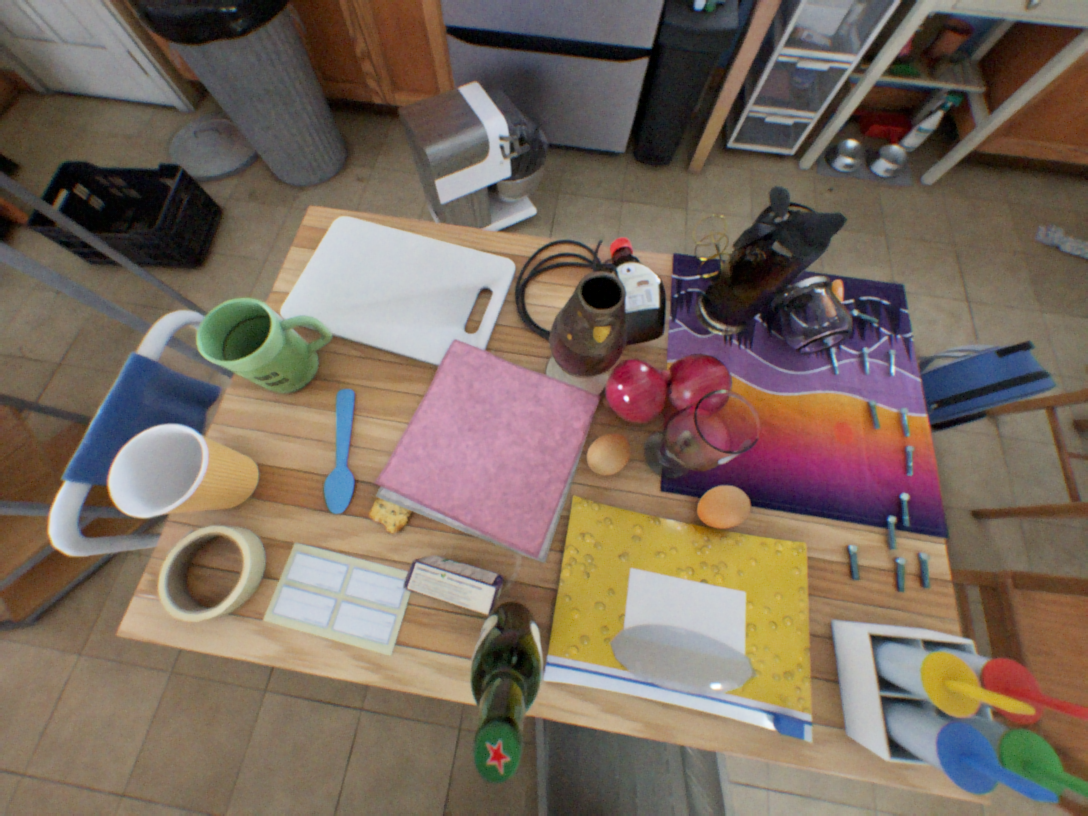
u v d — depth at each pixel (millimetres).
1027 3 1218
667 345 507
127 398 530
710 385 409
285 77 1394
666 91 1503
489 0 1306
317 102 1559
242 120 1483
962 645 366
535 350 503
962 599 1072
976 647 1029
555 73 1480
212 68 1300
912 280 1625
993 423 1423
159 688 1134
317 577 411
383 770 1076
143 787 1060
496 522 428
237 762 1079
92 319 1529
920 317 1567
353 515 435
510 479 444
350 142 1854
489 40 1451
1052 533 1299
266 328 462
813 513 437
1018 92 1448
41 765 1073
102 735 1096
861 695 360
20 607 1141
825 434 468
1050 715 754
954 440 1401
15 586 1159
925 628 402
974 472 1363
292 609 401
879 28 1343
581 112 1600
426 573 348
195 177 1753
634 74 1441
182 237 1643
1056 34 1444
